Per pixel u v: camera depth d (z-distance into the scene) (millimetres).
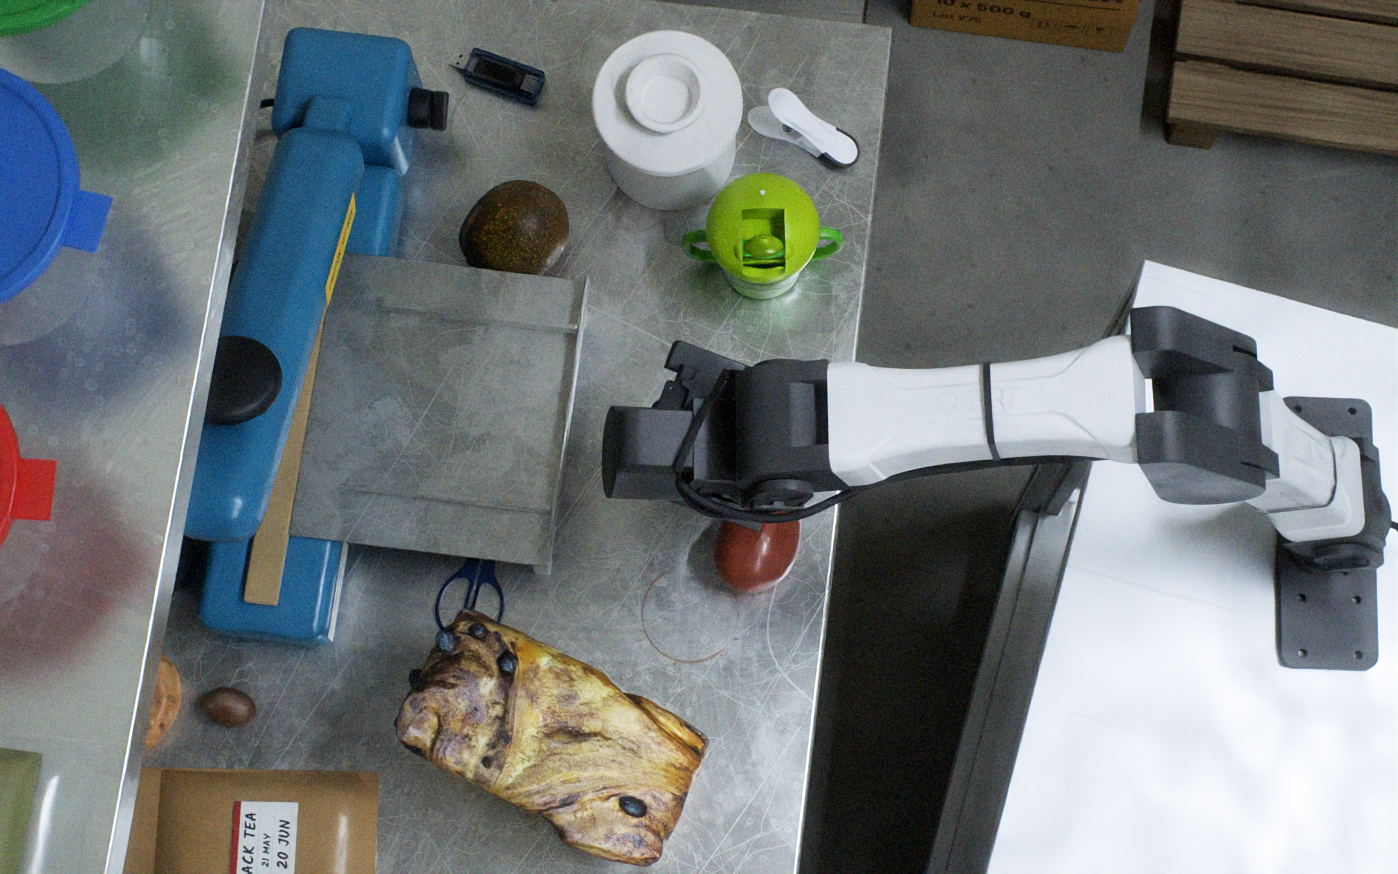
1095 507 1715
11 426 1133
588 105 1781
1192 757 1671
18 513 1125
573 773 1522
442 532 1641
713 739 1667
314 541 1649
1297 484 1446
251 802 1634
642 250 1753
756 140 1772
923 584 2563
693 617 1687
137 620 1215
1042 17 2634
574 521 1705
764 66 1786
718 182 1746
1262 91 2597
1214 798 1664
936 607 2557
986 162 2677
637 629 1686
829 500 1405
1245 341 1363
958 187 2670
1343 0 2621
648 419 1411
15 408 1243
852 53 1788
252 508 1458
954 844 2348
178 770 1665
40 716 1204
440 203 1764
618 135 1672
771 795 1657
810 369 1367
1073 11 2608
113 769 1197
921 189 2670
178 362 1248
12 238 1153
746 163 1768
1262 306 1749
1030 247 2652
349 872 1628
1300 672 1685
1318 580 1690
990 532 2575
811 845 2498
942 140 2683
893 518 2581
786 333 1736
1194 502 1390
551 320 1676
